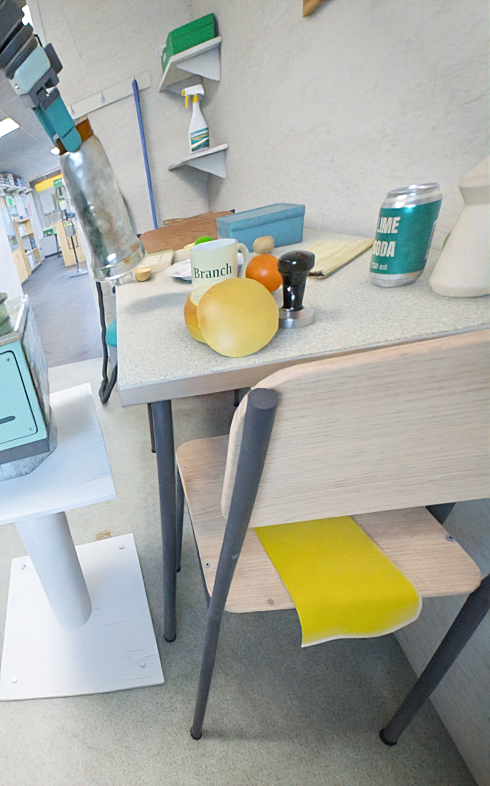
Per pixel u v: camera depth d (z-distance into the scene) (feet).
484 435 0.639
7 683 2.803
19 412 1.590
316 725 1.775
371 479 0.812
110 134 5.306
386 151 1.557
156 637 2.701
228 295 1.200
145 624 2.794
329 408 0.697
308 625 1.189
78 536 3.975
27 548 2.521
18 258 22.207
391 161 1.539
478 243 0.856
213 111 4.203
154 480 4.213
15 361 1.463
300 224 2.104
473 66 1.025
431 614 1.602
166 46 3.713
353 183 1.882
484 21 0.950
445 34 1.097
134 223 6.070
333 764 1.600
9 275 11.959
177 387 1.275
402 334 0.924
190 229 3.612
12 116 12.744
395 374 0.602
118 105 5.014
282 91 2.452
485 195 0.800
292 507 0.953
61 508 1.645
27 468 1.914
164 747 2.048
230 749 1.884
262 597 1.338
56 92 1.281
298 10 1.984
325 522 1.455
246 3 2.641
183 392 1.279
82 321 10.776
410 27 1.239
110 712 2.367
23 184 27.153
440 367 0.566
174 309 1.853
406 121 1.387
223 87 3.663
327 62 1.844
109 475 1.679
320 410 0.707
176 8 4.062
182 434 4.694
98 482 1.670
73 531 4.066
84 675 2.639
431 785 1.347
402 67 1.333
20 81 1.249
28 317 1.836
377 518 1.352
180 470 2.175
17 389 1.528
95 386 6.824
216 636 1.455
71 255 22.925
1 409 1.588
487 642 1.253
